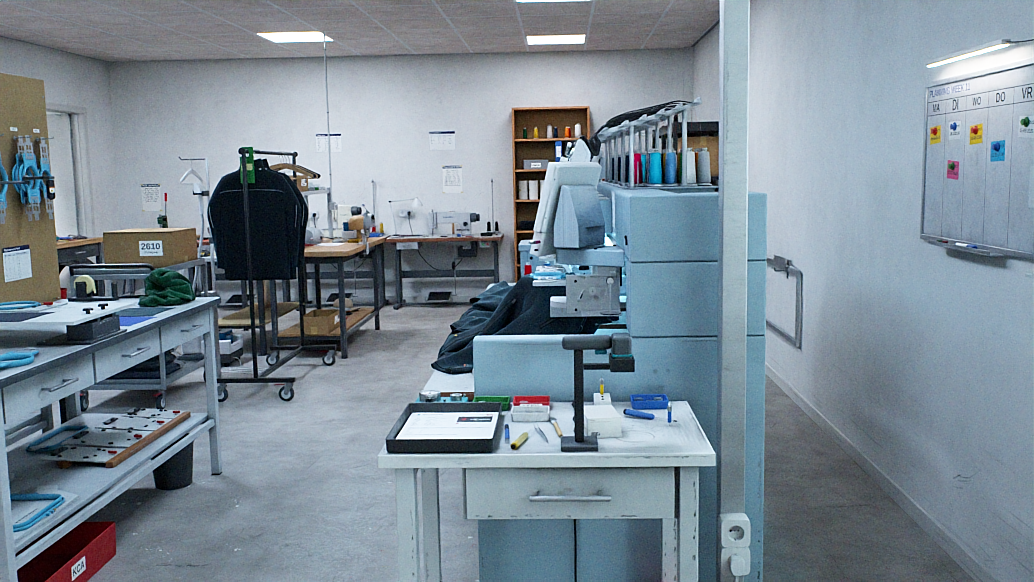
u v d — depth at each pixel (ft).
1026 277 9.397
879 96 13.646
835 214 15.920
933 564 11.047
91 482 11.555
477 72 33.175
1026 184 9.292
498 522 7.996
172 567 11.370
